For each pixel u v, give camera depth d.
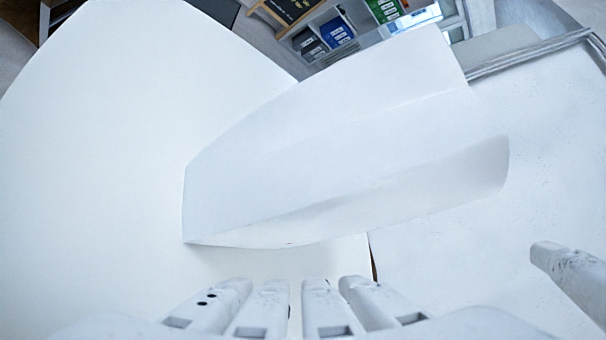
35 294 0.066
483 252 0.427
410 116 0.114
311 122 0.148
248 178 0.166
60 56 0.115
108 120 0.175
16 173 0.075
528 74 0.405
